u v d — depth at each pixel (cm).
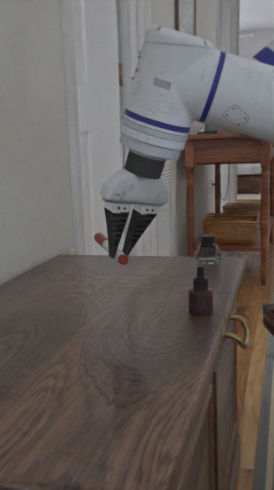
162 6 287.4
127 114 90.8
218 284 120.1
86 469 55.2
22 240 142.3
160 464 55.6
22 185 141.9
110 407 67.3
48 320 99.7
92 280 126.5
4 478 54.4
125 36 256.8
